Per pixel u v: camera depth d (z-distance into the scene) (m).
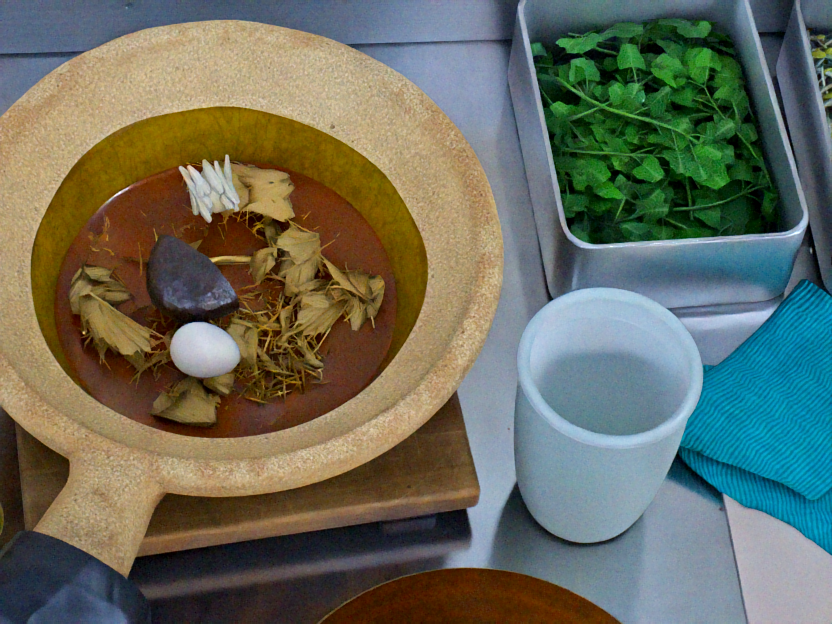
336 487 0.968
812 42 1.144
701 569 0.983
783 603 0.973
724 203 1.070
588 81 1.124
